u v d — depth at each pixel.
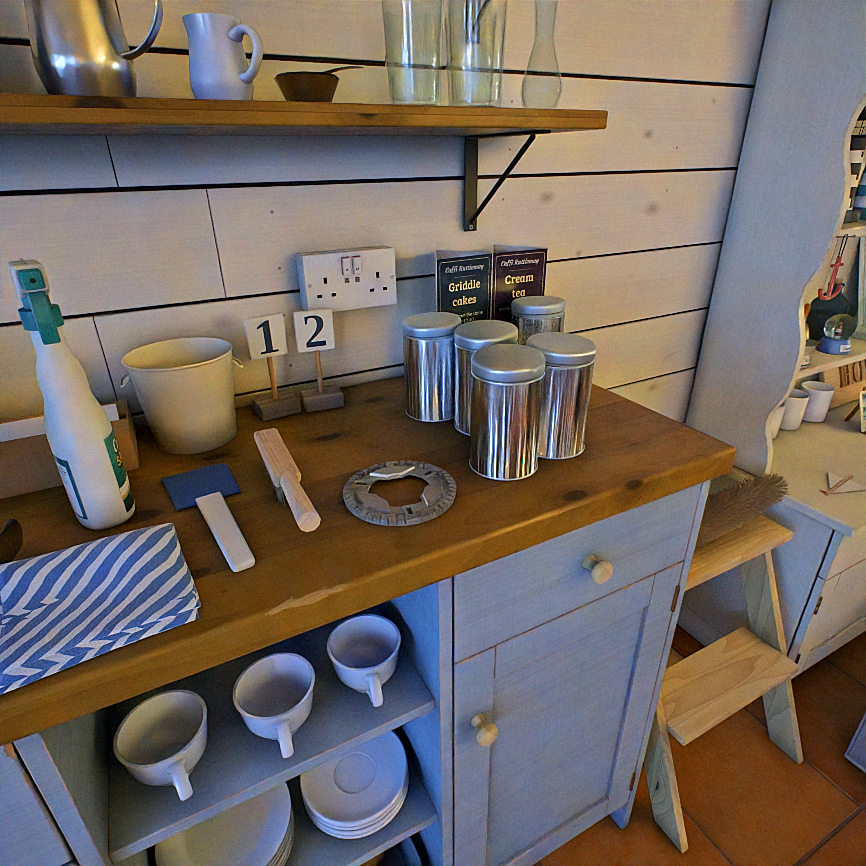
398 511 0.592
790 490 1.252
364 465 0.698
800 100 1.051
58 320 0.525
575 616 0.744
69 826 0.491
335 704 0.686
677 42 1.000
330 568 0.522
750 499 1.155
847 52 0.970
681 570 0.837
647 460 0.697
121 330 0.762
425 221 0.907
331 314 0.819
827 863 1.079
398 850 1.001
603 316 1.176
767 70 1.090
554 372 0.653
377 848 0.758
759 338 1.224
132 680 0.436
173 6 0.656
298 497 0.544
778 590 1.319
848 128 0.996
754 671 1.185
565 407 0.671
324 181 0.816
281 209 0.798
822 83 1.013
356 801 0.773
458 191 0.914
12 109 0.463
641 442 0.742
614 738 0.965
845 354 1.307
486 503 0.616
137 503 0.628
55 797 0.473
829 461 1.367
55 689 0.409
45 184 0.664
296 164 0.784
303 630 0.498
